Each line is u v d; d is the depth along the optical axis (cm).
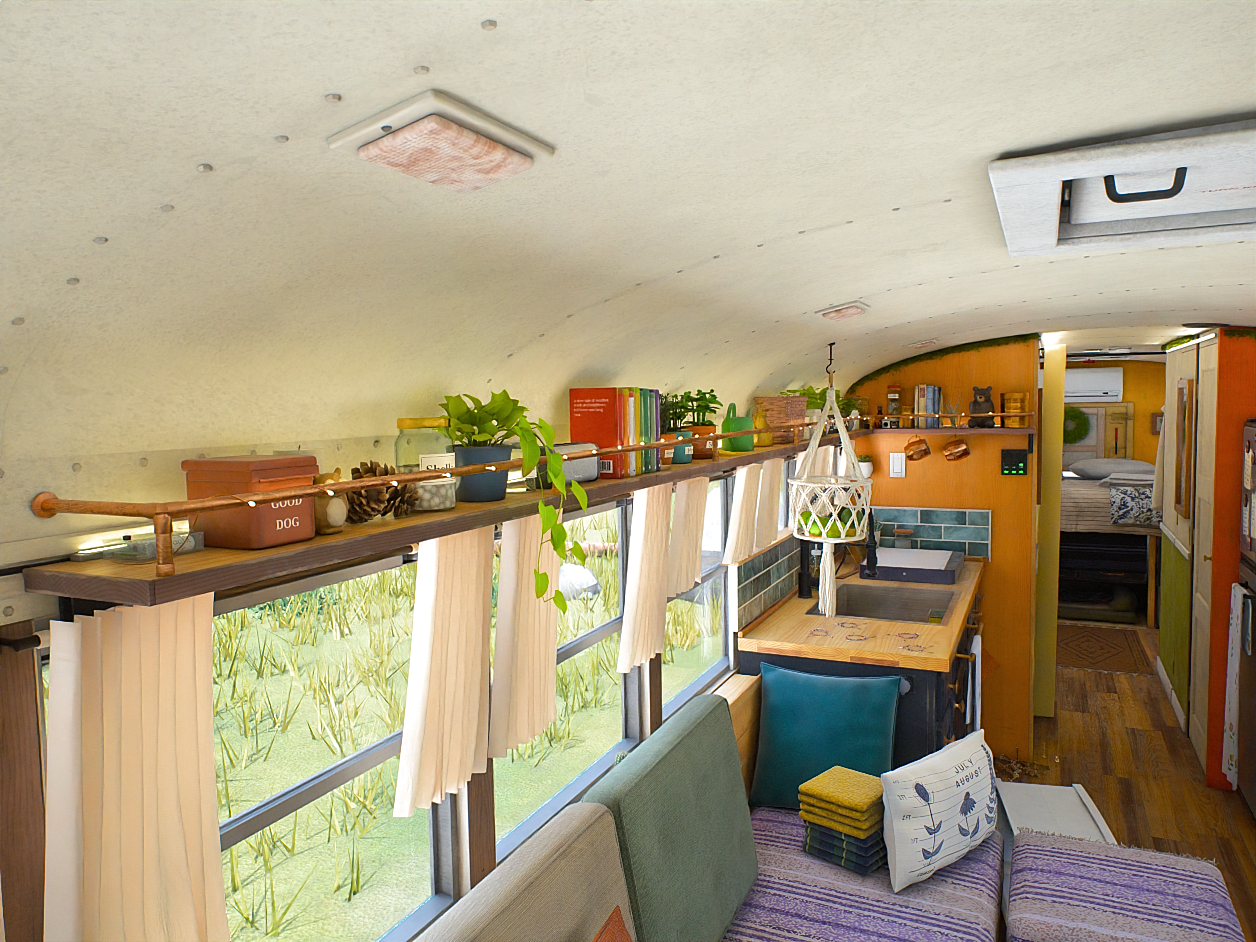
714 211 106.7
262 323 97.8
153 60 51.6
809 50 65.2
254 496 89.2
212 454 105.4
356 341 113.5
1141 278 219.4
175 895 98.1
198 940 99.8
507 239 99.8
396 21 52.7
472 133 68.0
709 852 195.3
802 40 63.4
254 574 88.7
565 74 63.4
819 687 265.4
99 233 70.3
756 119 78.2
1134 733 437.8
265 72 55.5
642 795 174.2
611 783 173.9
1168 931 198.7
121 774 91.7
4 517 84.4
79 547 90.5
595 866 154.1
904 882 217.9
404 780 135.3
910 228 133.8
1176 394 481.3
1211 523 380.7
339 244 87.2
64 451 89.4
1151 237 144.1
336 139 65.8
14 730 85.3
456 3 51.8
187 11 47.8
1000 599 406.4
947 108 81.4
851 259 152.4
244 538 94.1
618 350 176.3
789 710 267.4
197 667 97.9
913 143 91.1
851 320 237.3
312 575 115.4
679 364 213.0
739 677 281.4
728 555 271.7
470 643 144.6
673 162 86.4
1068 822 272.5
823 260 149.1
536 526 159.9
